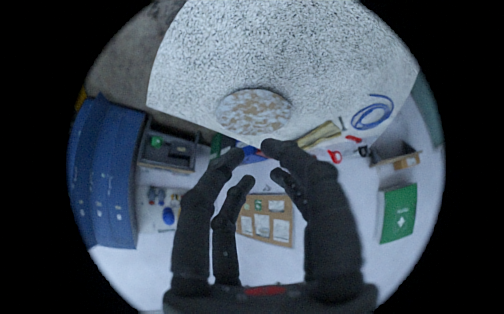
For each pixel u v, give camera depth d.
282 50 0.112
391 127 0.503
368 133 0.345
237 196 0.097
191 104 0.221
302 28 0.066
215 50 0.106
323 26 0.052
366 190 0.668
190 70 0.131
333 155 0.598
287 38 0.089
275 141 0.083
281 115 0.284
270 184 1.370
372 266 0.321
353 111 0.232
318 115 0.283
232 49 0.109
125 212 0.529
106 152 0.420
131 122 0.701
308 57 0.117
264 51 0.116
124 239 0.387
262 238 1.266
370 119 0.244
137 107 0.756
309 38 0.081
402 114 0.365
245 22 0.065
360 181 0.726
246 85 0.190
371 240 0.480
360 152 0.525
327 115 0.277
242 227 1.515
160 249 0.928
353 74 0.118
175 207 1.292
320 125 0.333
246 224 1.477
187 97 0.196
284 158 0.069
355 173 0.773
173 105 0.207
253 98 0.221
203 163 1.995
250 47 0.108
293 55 0.119
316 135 0.417
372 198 0.608
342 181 0.849
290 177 0.097
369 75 0.099
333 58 0.103
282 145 0.075
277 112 0.274
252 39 0.094
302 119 0.312
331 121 0.306
